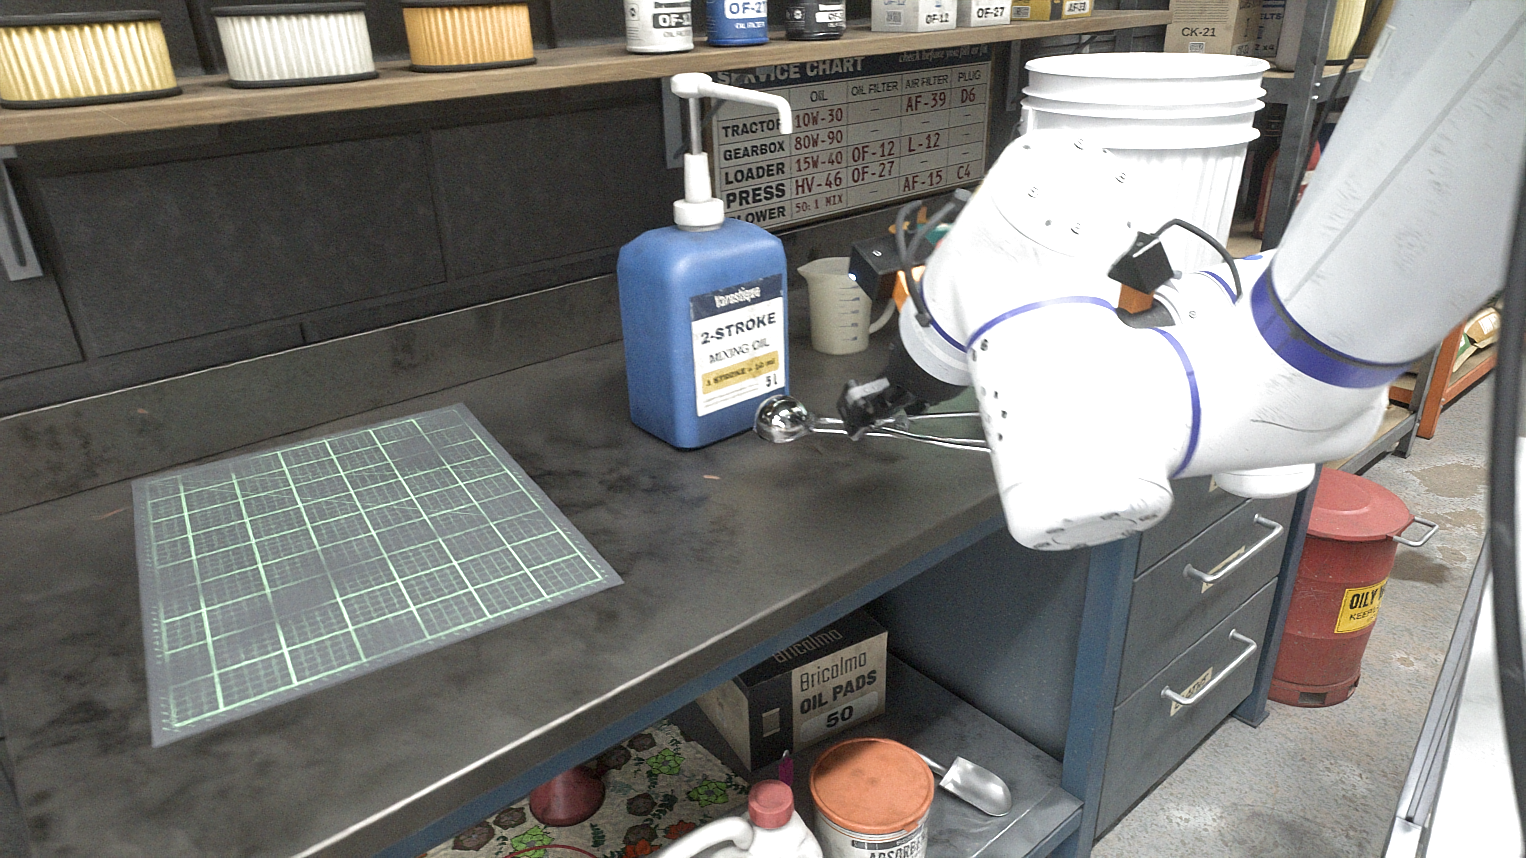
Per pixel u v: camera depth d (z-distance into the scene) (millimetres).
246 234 1089
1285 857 1633
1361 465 2651
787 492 998
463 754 674
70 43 758
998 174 613
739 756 1570
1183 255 1282
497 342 1303
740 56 1140
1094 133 1236
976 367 644
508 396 1248
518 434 1143
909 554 921
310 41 867
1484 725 810
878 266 803
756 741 1522
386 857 671
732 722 1562
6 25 733
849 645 1553
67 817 632
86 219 990
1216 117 1206
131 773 666
